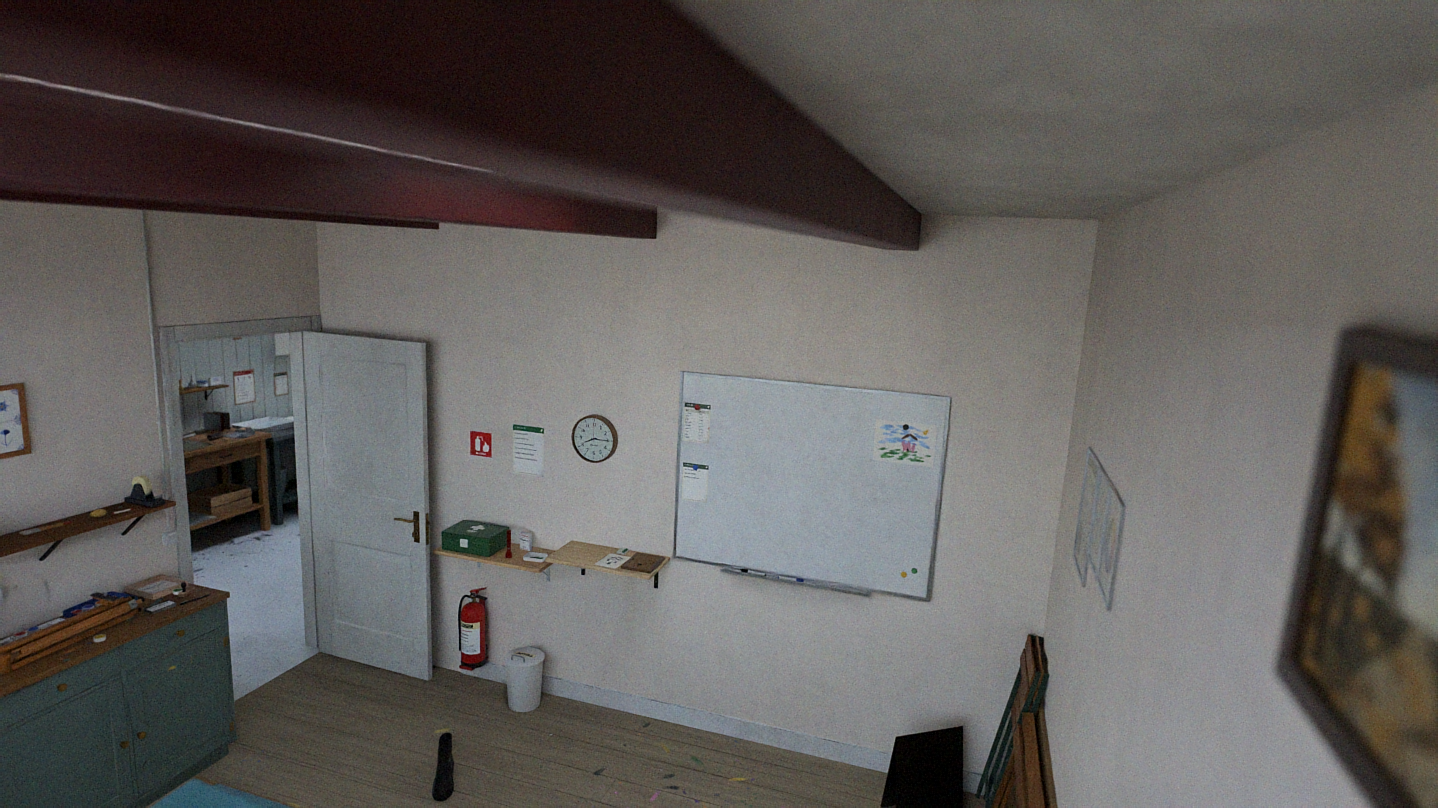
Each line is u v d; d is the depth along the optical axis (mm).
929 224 3832
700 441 4366
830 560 4251
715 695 4613
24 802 3269
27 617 3605
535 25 540
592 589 4750
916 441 4007
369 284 4881
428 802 3947
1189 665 1600
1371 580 922
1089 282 3660
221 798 2806
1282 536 1217
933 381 3946
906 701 4263
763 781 4229
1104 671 2414
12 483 3492
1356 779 879
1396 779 830
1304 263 1246
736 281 4170
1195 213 1935
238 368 7635
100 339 3781
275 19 348
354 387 4845
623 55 669
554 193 3222
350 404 4877
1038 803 3002
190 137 1743
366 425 4861
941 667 4173
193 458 6643
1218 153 1517
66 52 284
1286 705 1139
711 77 876
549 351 4576
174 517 4226
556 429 4646
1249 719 1267
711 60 870
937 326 3898
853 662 4319
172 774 3891
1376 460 940
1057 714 3240
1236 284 1566
